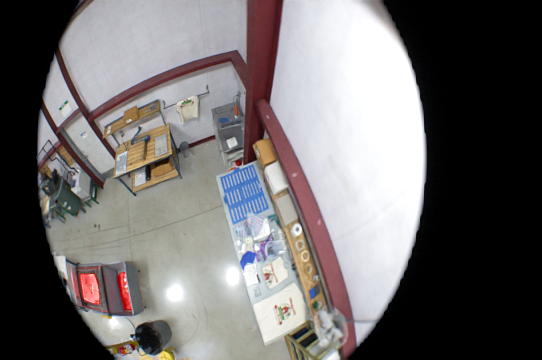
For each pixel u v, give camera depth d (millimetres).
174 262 2895
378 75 555
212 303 2552
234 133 3168
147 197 3515
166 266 2849
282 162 1682
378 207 713
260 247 2206
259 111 1999
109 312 1671
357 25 571
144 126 3126
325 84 1030
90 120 2176
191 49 2430
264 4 1203
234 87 3332
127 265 2332
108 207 3361
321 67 1015
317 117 1228
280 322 1689
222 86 3210
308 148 1464
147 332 1948
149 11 1709
